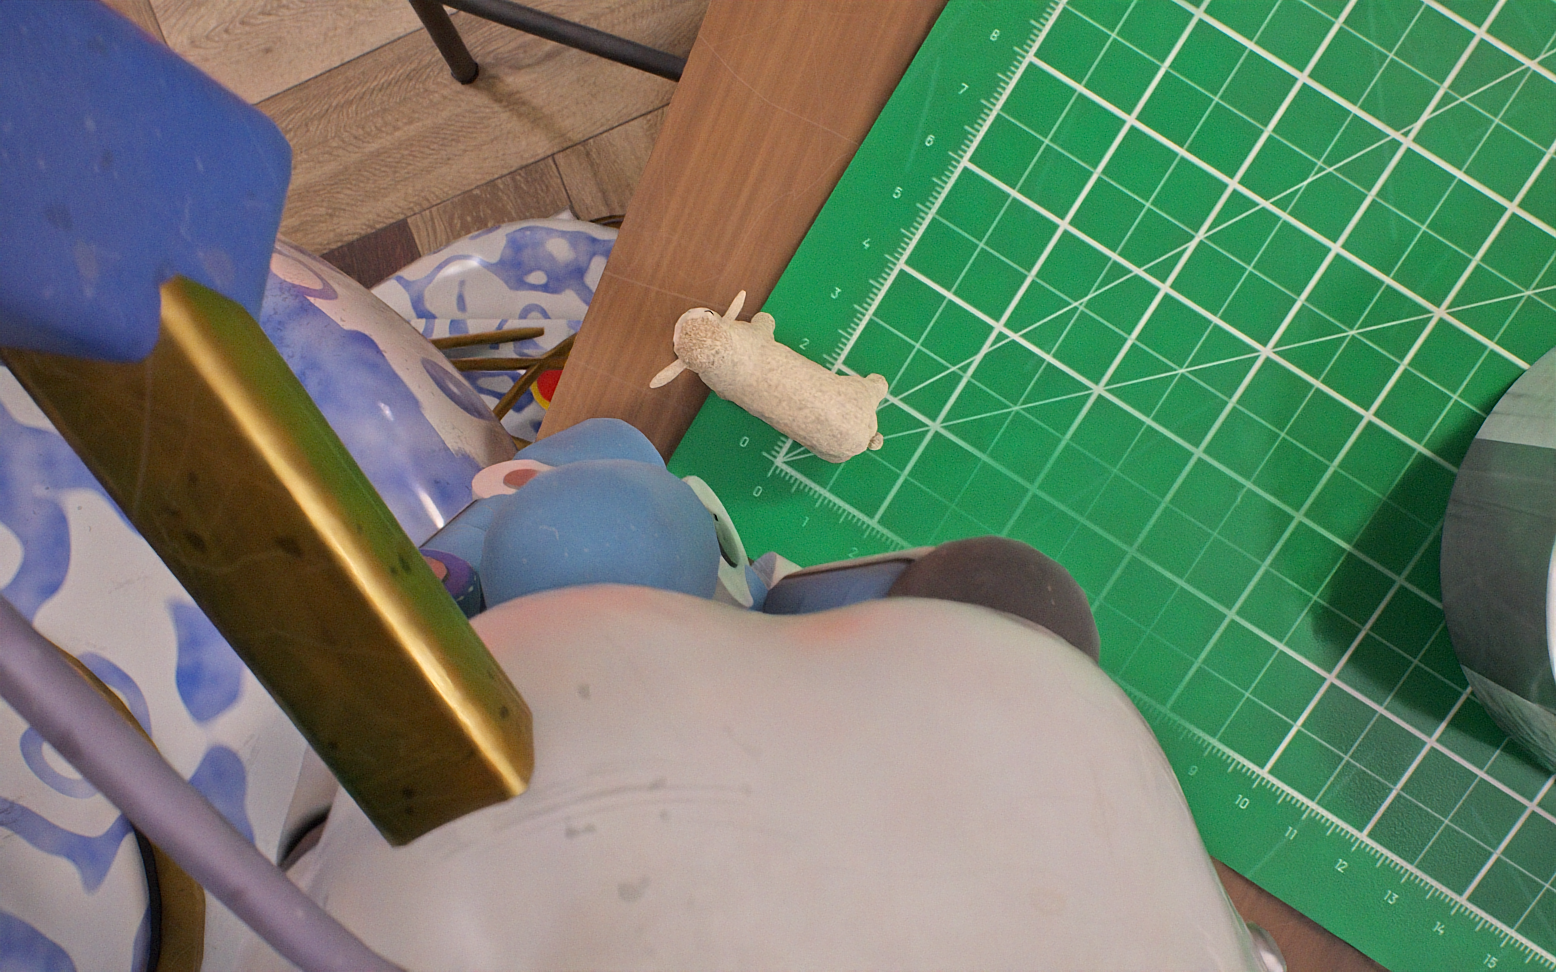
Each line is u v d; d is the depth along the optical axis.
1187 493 0.286
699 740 0.089
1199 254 0.280
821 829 0.086
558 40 0.985
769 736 0.090
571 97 1.210
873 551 0.294
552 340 0.958
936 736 0.091
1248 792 0.290
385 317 0.374
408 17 1.219
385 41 1.223
